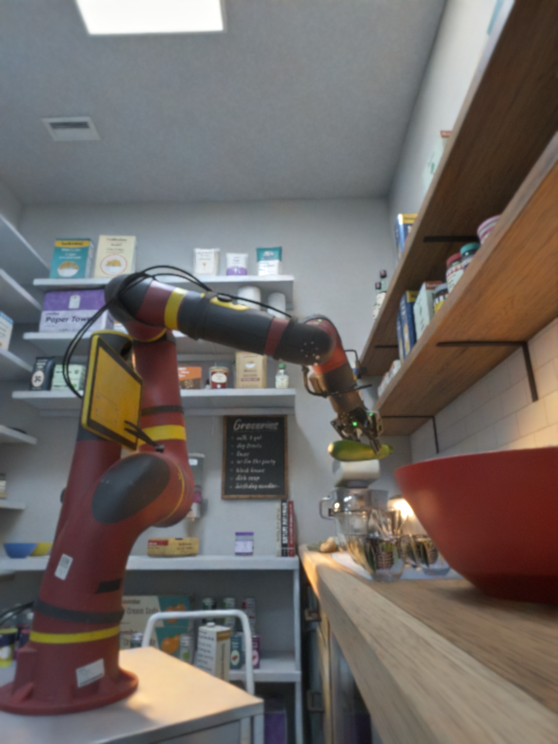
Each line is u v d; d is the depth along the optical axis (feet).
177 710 2.139
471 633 0.884
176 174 9.217
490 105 3.142
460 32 5.699
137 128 8.167
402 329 5.595
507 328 3.896
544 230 2.631
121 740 1.868
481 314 3.643
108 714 2.095
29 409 8.549
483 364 4.731
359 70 7.158
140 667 2.828
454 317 3.692
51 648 2.270
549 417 3.808
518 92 3.050
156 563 6.534
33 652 2.280
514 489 1.170
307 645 7.012
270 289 8.560
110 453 2.719
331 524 7.765
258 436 8.239
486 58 2.876
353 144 8.522
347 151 8.678
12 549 6.798
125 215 9.896
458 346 4.217
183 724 2.021
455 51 5.872
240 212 9.847
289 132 8.261
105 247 8.635
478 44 5.177
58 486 8.082
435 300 4.265
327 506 7.860
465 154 3.549
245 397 7.772
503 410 4.619
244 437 8.240
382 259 9.389
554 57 2.826
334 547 4.362
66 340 8.115
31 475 8.156
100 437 2.730
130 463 2.625
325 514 7.819
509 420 4.496
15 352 8.928
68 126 8.103
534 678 0.611
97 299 8.295
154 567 6.518
